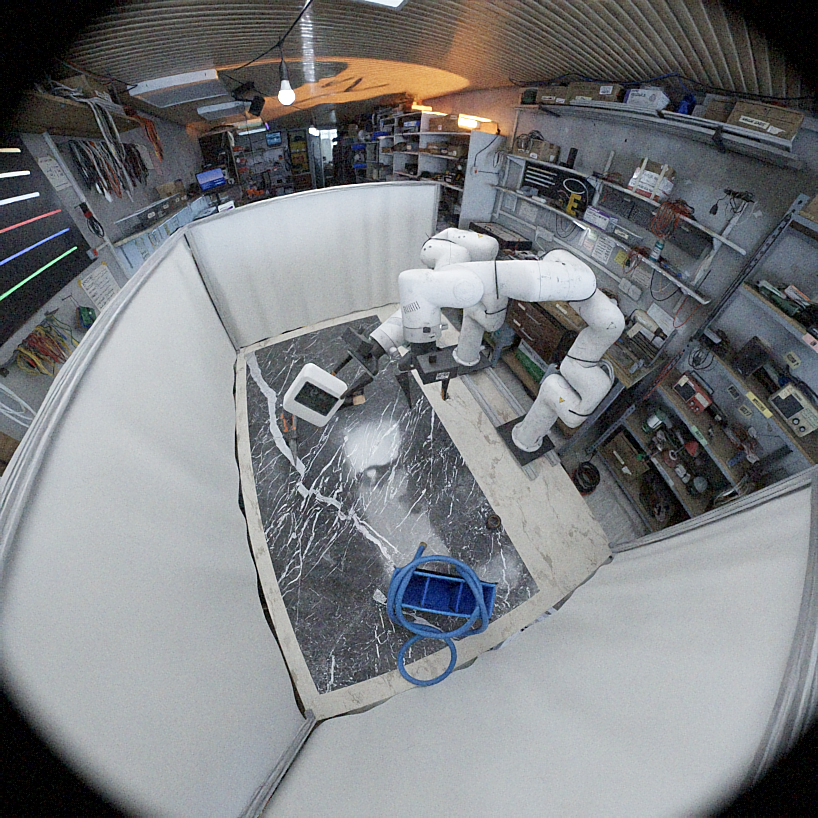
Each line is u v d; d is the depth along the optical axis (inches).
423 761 8.40
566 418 27.83
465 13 19.57
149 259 18.41
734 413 38.05
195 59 22.82
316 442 37.24
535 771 5.57
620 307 61.12
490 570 28.18
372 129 116.05
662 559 17.82
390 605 20.92
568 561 28.54
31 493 5.20
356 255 46.24
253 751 8.76
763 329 28.39
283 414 38.25
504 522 32.01
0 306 11.53
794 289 20.05
